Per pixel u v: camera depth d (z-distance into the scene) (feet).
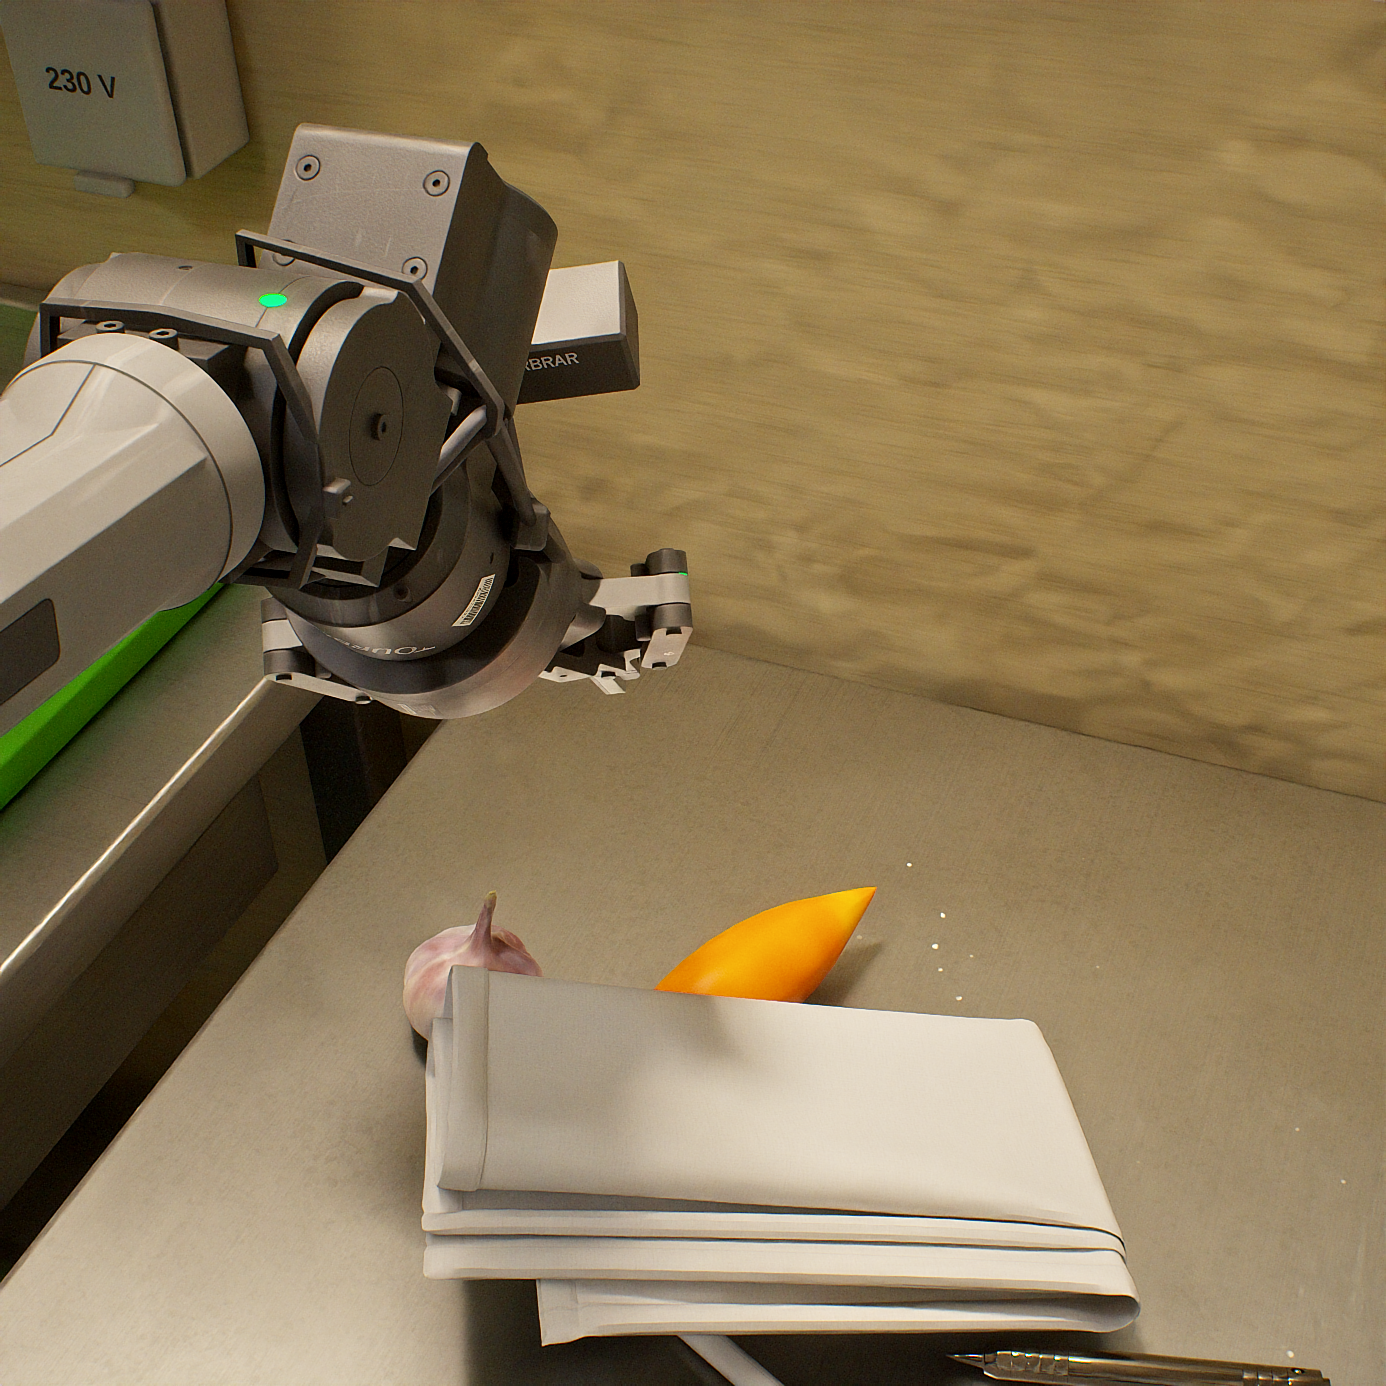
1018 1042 2.485
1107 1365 2.186
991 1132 2.337
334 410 1.349
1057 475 2.911
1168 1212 2.386
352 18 2.910
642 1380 2.234
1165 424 2.794
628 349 1.916
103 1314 2.320
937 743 3.058
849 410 2.982
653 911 2.798
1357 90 2.425
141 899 2.817
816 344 2.936
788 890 2.823
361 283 1.570
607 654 2.163
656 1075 2.292
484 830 2.937
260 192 3.165
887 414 2.961
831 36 2.643
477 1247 2.129
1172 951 2.711
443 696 1.823
